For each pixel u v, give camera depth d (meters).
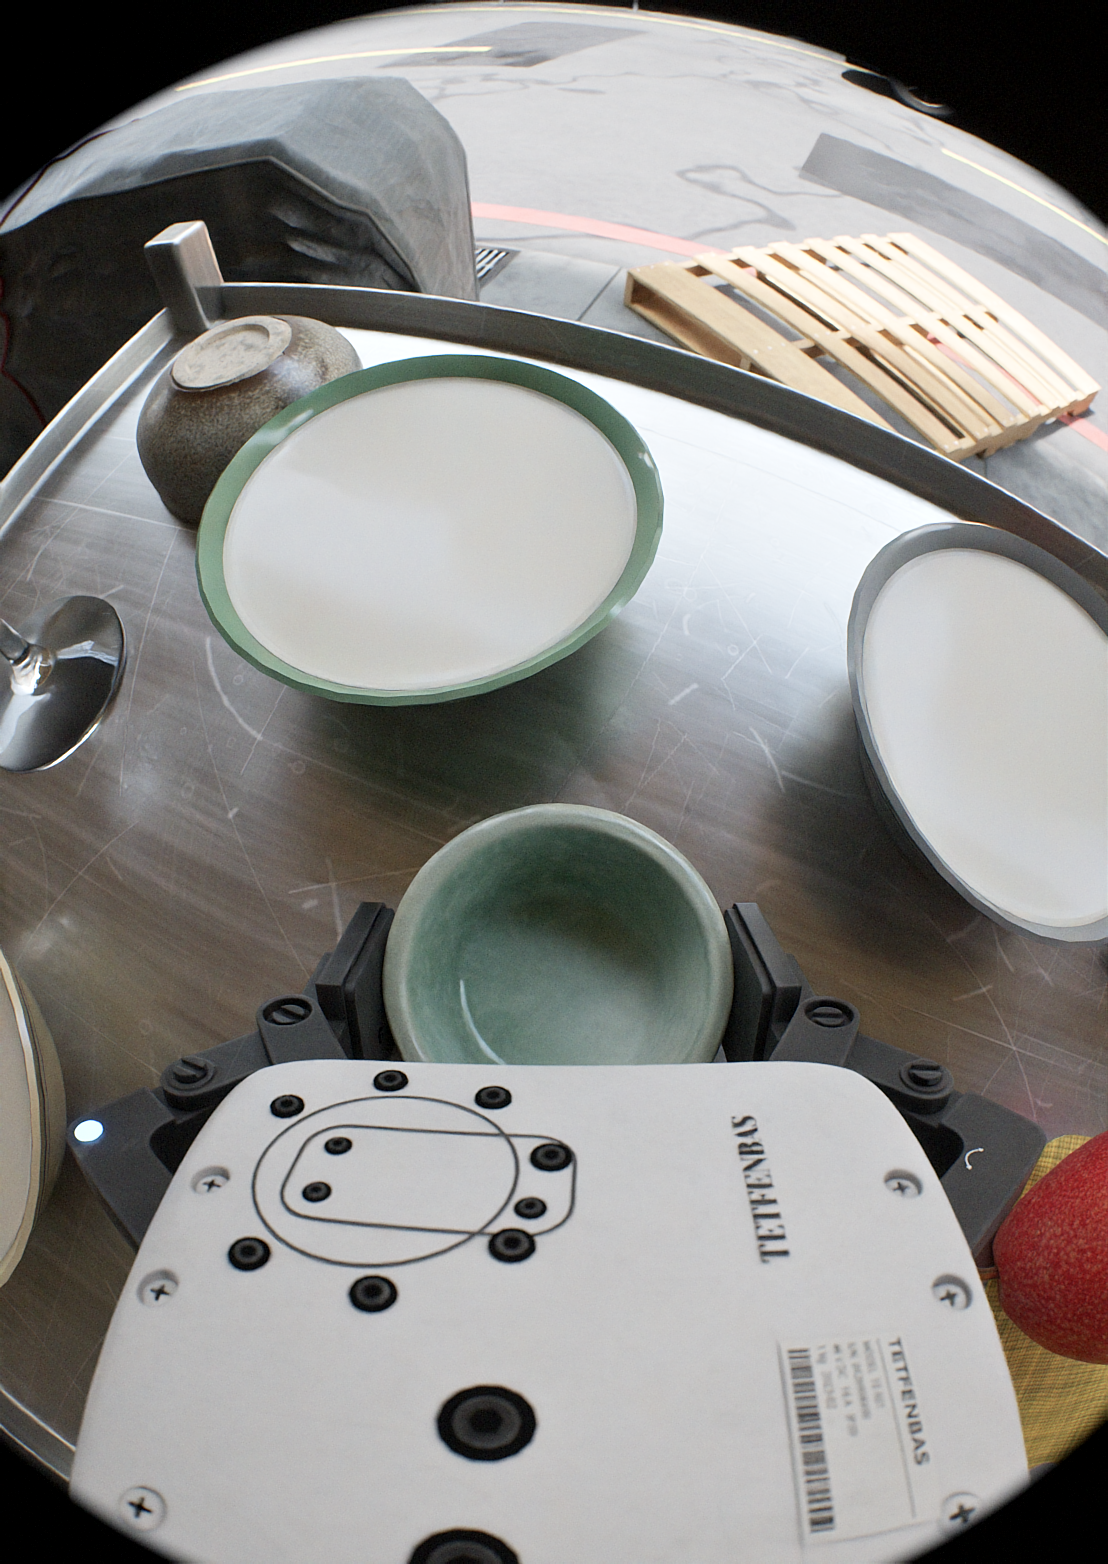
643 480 0.176
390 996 0.151
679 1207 0.070
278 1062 0.111
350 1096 0.092
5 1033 0.135
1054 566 0.173
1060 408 1.310
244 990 0.185
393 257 0.566
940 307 1.381
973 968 0.187
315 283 0.562
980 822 0.153
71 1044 0.178
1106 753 0.160
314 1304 0.057
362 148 0.458
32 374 0.653
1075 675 0.167
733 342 1.248
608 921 0.187
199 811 0.200
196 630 0.218
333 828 0.198
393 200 0.513
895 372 1.382
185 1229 0.066
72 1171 0.166
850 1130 0.083
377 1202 0.072
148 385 0.263
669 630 0.218
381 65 2.575
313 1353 0.051
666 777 0.204
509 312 0.247
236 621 0.164
